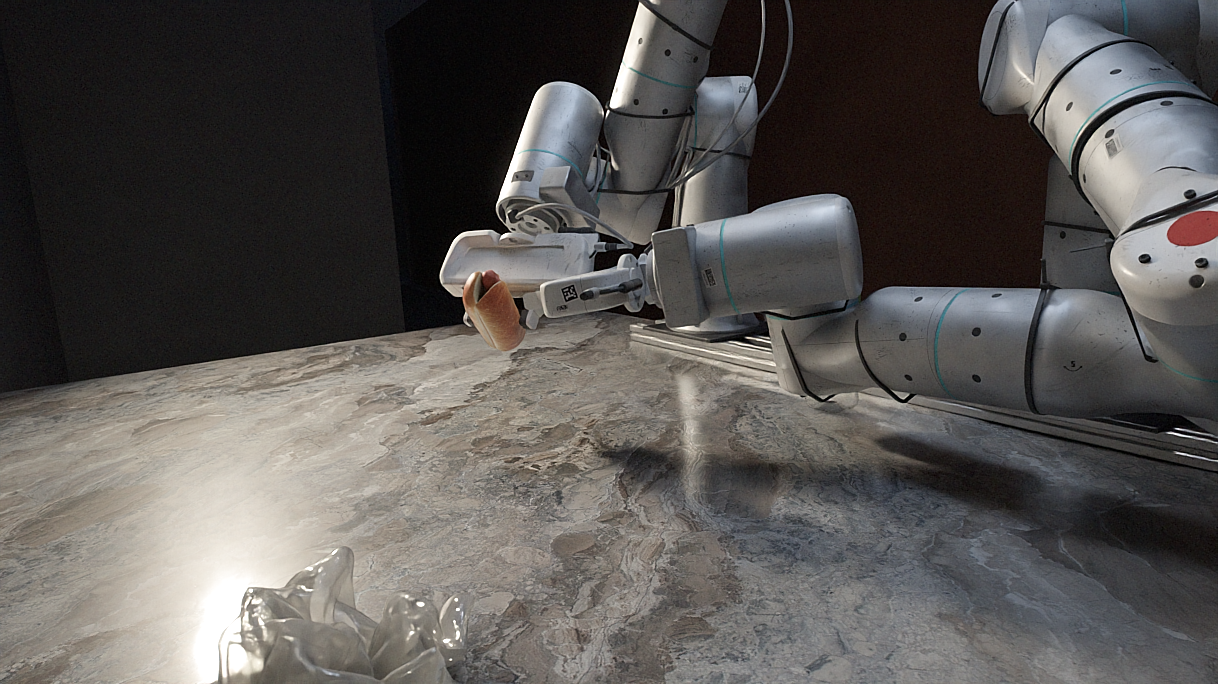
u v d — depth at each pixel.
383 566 0.601
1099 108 0.613
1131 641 0.459
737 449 0.823
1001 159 2.938
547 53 5.799
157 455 0.904
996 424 0.862
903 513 0.647
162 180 4.386
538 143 0.943
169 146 4.380
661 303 0.758
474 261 0.936
